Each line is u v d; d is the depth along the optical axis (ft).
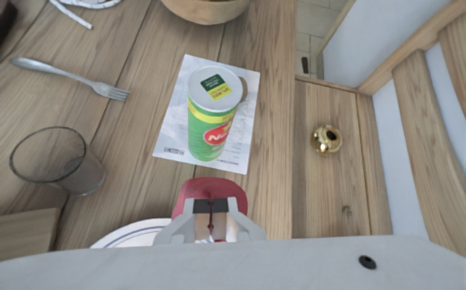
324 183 2.545
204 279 0.272
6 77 1.430
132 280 0.268
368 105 3.099
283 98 1.712
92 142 1.368
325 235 2.323
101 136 1.378
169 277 0.273
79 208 1.210
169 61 1.674
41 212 1.142
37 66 1.461
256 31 1.941
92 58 1.578
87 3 1.714
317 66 5.258
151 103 1.517
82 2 1.703
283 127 1.612
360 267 0.294
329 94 3.064
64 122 1.374
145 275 0.274
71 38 1.614
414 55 2.466
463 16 2.161
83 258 0.294
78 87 1.477
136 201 1.268
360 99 3.118
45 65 1.467
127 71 1.583
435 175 2.012
